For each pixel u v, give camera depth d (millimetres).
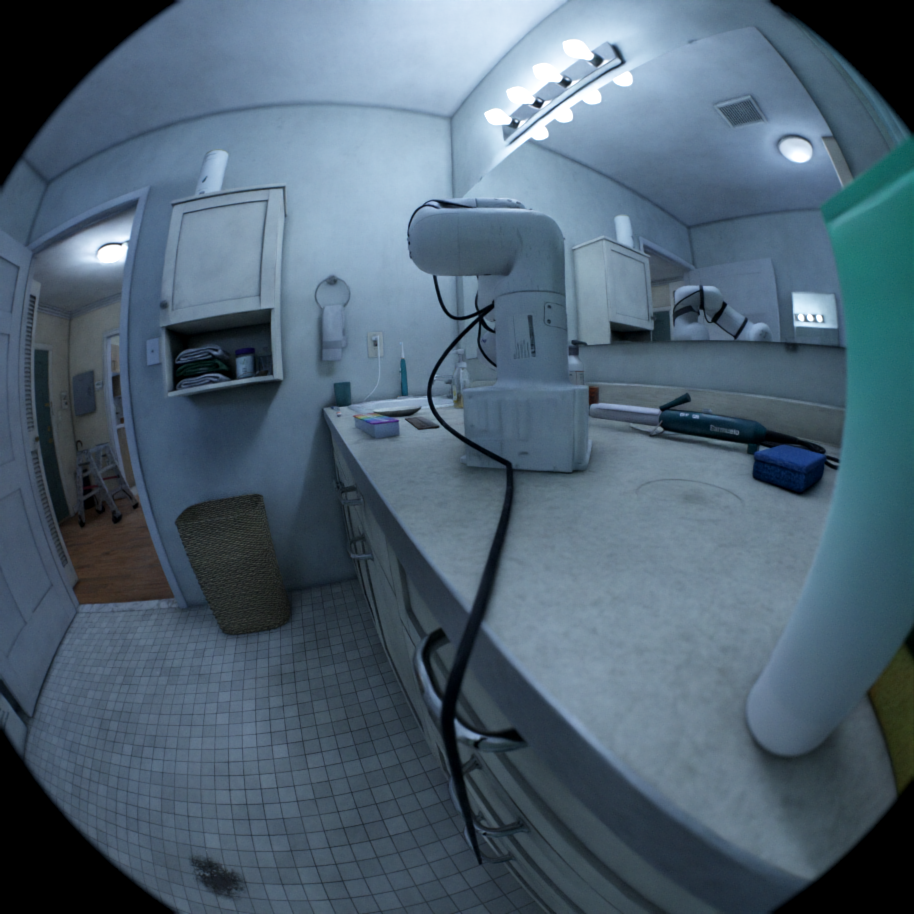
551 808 142
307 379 1301
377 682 935
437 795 541
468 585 141
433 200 395
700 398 585
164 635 919
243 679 838
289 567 1402
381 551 483
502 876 302
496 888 268
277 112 836
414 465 346
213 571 979
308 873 240
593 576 140
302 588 1448
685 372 622
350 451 430
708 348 559
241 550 1029
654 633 99
